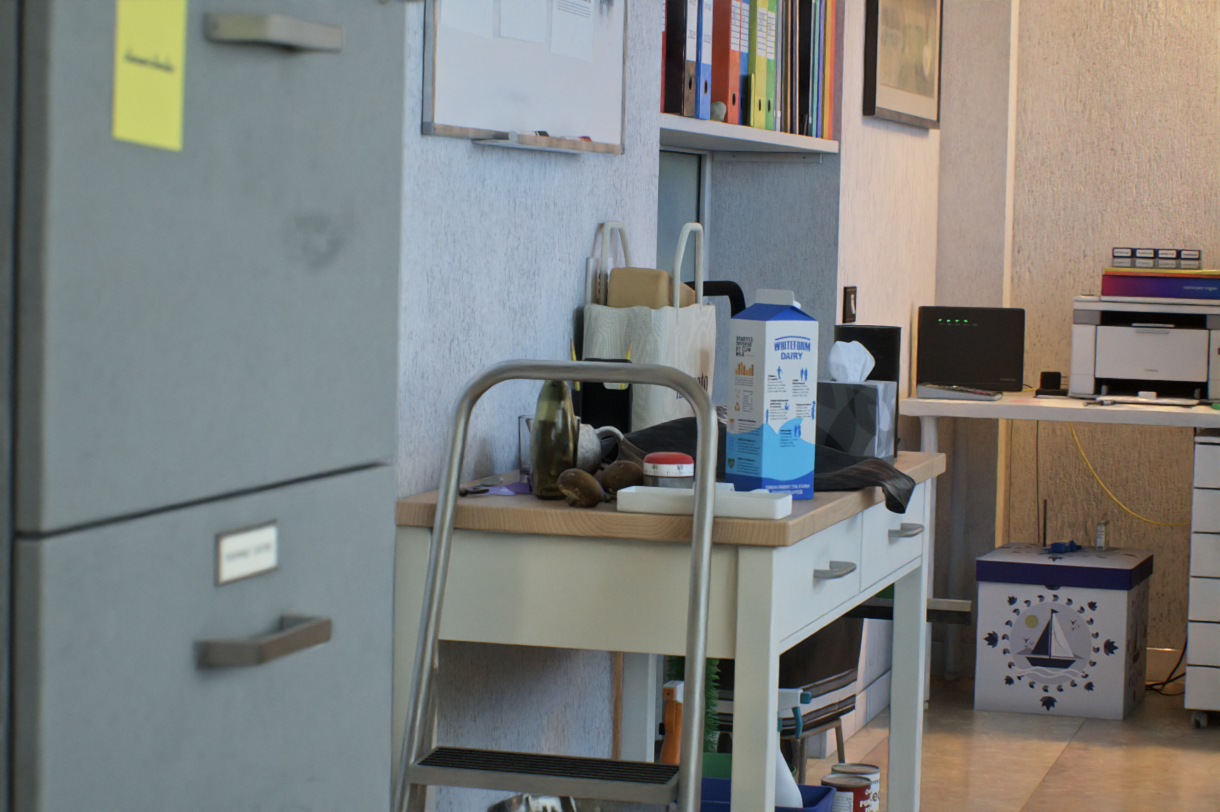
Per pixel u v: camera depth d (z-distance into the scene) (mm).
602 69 4376
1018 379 7135
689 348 4431
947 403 6820
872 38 6396
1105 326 7029
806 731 5469
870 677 6786
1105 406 6803
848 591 3907
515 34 3957
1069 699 6887
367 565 1713
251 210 1522
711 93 5292
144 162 1392
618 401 4149
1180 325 7185
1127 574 6820
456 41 3723
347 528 1678
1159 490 7441
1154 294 7013
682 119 4911
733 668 5342
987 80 7370
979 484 7434
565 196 4257
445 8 3674
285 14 1554
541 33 4071
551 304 4212
